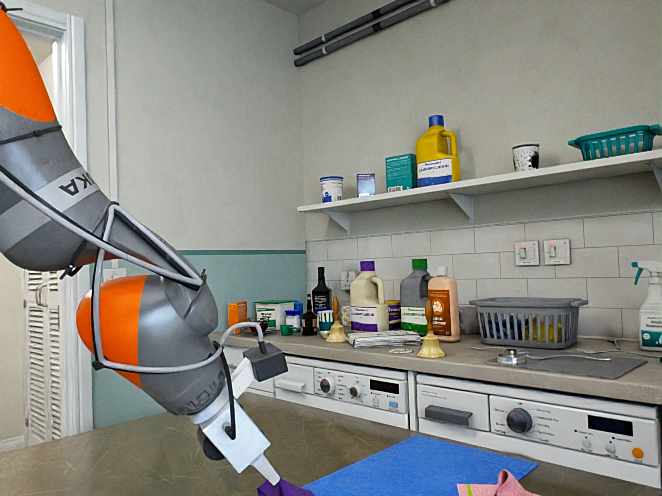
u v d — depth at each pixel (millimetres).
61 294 1836
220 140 2307
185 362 654
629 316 1618
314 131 2617
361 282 1995
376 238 2325
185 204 2163
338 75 2500
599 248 1678
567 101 1756
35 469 1124
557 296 1771
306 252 2646
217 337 2139
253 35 2476
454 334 1703
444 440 1210
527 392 1246
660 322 1403
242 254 2364
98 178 1905
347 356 1632
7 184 490
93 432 1373
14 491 1012
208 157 2257
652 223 1573
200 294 655
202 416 688
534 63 1834
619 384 1091
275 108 2554
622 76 1639
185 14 2208
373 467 1058
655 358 1321
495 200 1938
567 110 1756
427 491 938
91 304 587
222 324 2266
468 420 1328
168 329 630
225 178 2316
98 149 1910
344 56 2472
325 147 2563
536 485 951
